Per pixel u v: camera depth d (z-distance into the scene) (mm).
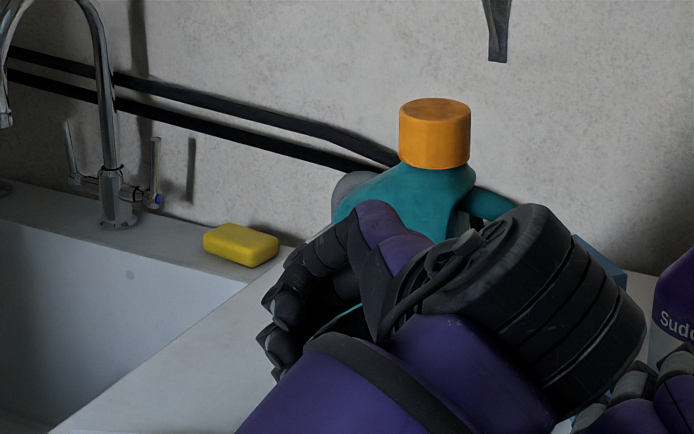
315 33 1586
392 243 757
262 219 1737
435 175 1024
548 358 610
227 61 1668
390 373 569
